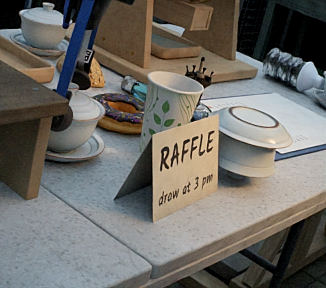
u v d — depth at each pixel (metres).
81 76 0.902
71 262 0.664
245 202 0.890
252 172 0.907
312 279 2.209
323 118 1.312
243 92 1.356
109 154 0.924
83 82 0.905
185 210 0.828
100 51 1.281
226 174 0.959
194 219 0.812
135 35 1.243
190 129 0.822
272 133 0.895
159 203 0.785
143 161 0.791
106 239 0.721
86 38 0.832
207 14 1.340
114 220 0.763
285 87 1.475
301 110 1.323
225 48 1.466
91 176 0.849
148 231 0.759
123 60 1.262
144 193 0.843
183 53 1.368
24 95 0.701
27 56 1.165
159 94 0.903
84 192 0.806
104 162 0.896
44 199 0.766
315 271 2.264
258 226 0.858
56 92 0.784
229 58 1.463
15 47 1.185
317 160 1.104
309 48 4.385
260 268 1.902
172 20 1.338
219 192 0.899
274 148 0.885
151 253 0.718
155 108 0.914
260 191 0.934
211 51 1.491
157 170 0.773
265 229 0.886
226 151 0.911
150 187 0.862
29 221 0.714
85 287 0.632
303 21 4.173
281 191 0.952
